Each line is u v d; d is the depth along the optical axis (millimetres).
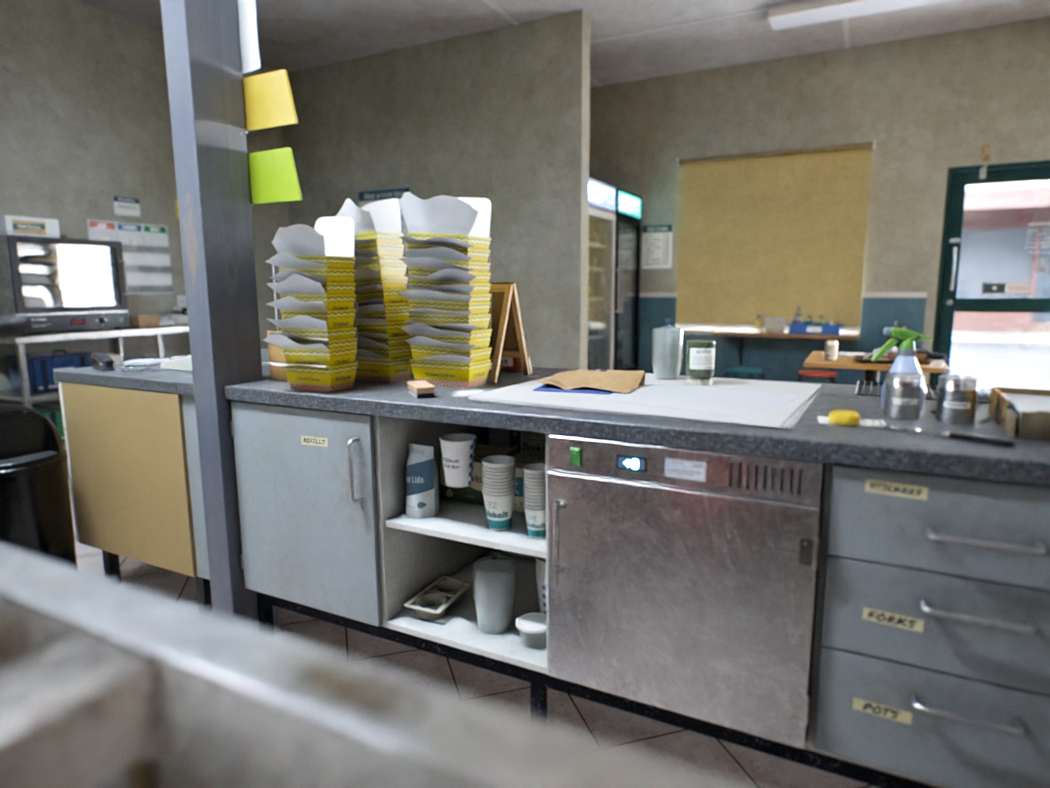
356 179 5820
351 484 1768
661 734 1729
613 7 4656
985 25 5024
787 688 1327
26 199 4293
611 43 5346
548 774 367
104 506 2379
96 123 4647
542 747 388
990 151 5135
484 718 415
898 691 1248
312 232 1755
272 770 412
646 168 6375
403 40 5252
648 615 1445
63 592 591
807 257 5818
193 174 1878
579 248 4952
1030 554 1122
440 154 5392
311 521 1912
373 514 1798
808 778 1570
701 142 6110
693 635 1404
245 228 2024
